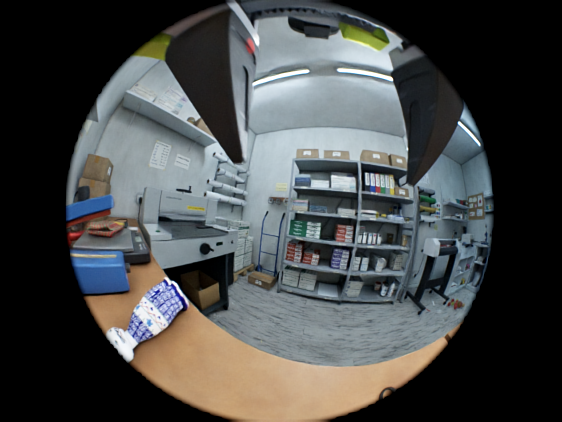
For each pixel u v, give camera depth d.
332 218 1.803
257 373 0.060
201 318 0.144
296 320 0.974
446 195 0.838
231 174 1.797
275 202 2.081
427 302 0.495
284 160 2.169
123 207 0.502
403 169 1.039
